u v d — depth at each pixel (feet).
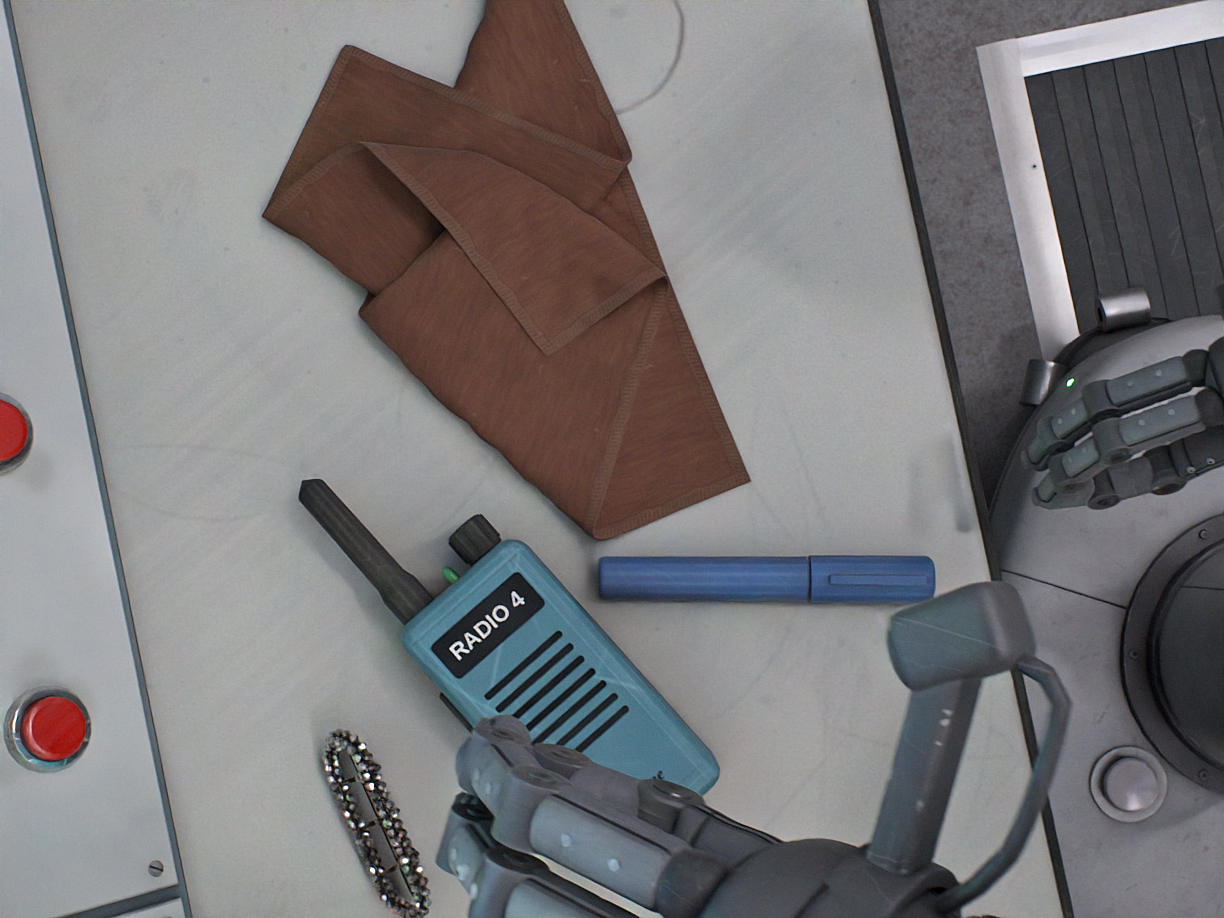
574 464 2.442
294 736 2.455
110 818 2.390
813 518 2.466
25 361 2.413
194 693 2.456
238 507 2.464
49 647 2.378
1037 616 4.089
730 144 2.482
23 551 2.377
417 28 2.486
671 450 2.464
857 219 2.479
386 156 2.409
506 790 1.095
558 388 2.461
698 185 2.480
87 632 2.407
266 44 2.485
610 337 2.465
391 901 2.421
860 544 2.465
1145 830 4.074
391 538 2.464
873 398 2.472
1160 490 2.279
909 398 2.472
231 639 2.458
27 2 2.485
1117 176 4.980
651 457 2.464
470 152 2.444
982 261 4.984
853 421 2.471
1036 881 2.452
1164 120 4.985
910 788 1.022
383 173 2.454
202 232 2.476
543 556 2.463
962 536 2.466
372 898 2.448
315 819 2.451
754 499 2.467
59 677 2.379
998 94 4.991
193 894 2.447
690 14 2.488
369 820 2.451
